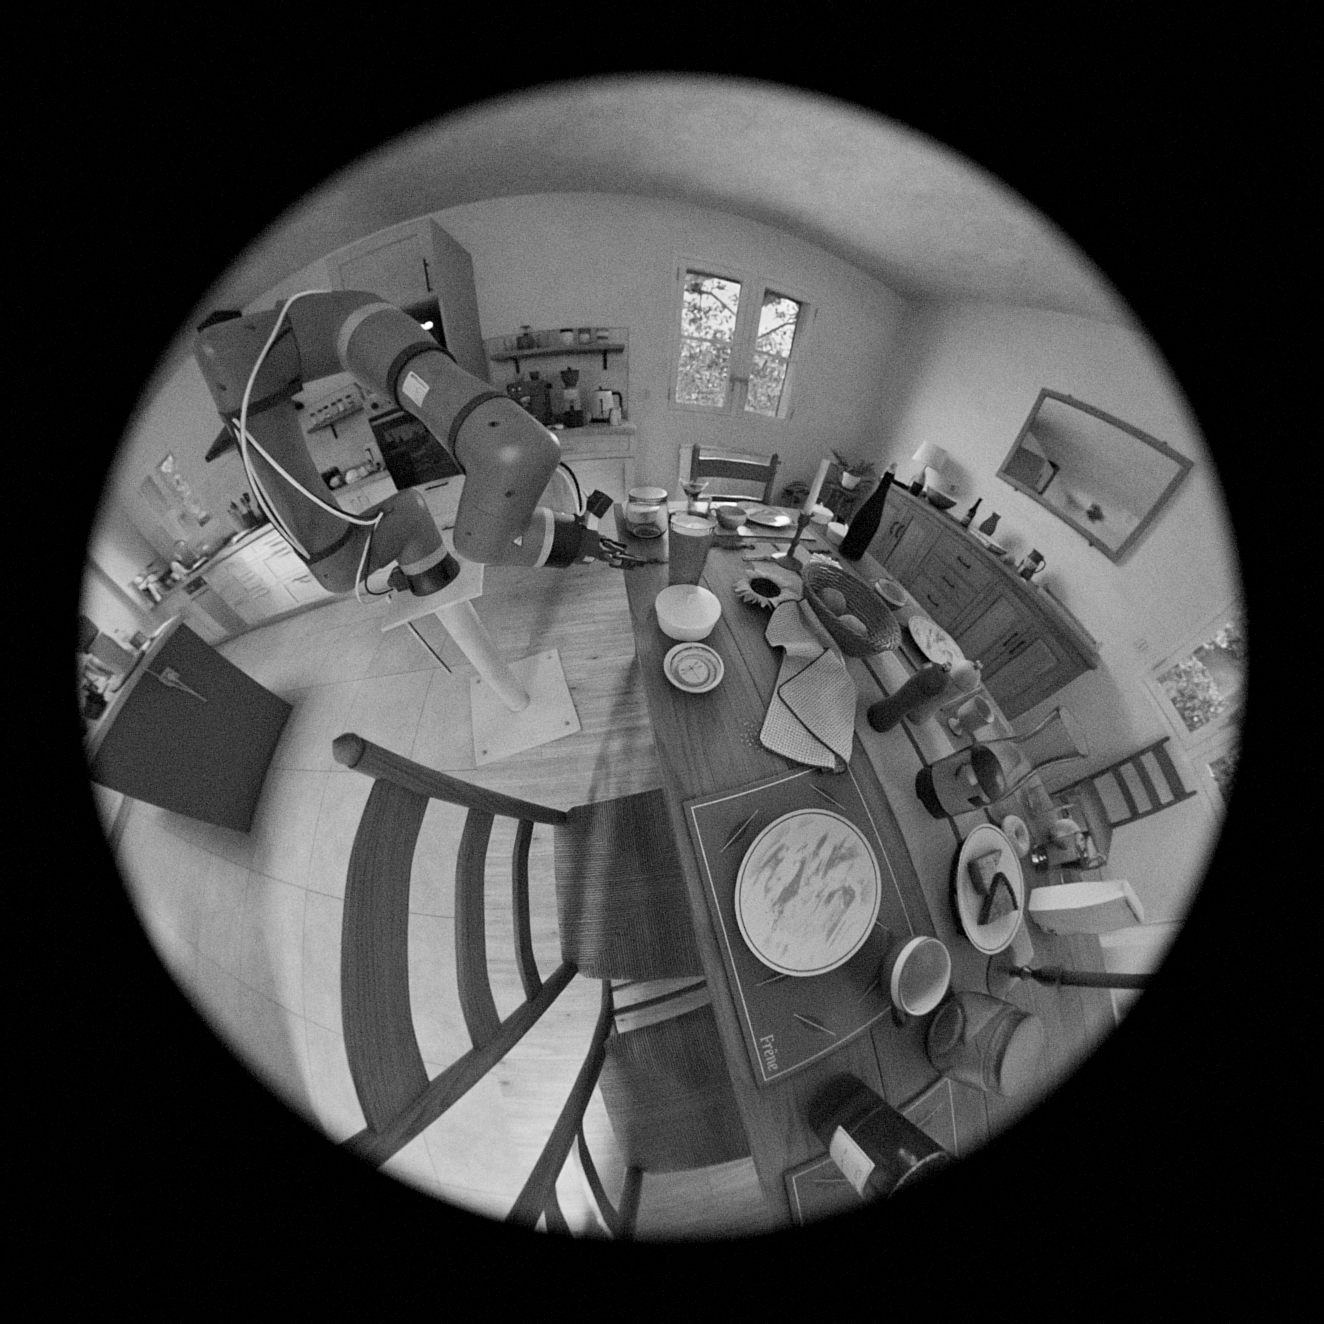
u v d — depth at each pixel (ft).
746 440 6.288
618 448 4.560
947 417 3.526
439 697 3.760
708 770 1.125
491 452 0.709
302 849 1.756
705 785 1.083
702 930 0.727
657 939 1.285
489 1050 0.337
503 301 2.613
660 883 1.532
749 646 1.587
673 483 7.090
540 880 2.449
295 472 0.550
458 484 4.200
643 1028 0.905
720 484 7.209
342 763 0.419
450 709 3.658
